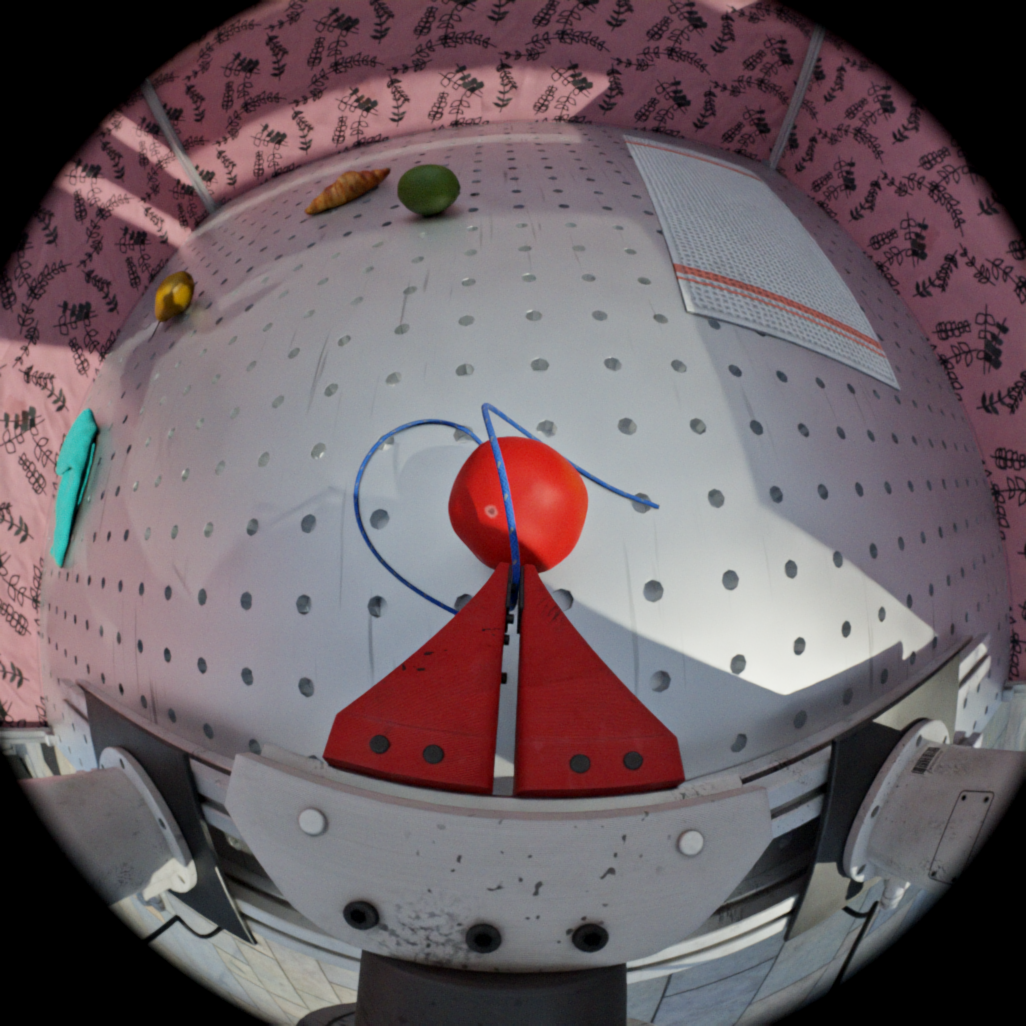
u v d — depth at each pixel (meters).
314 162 0.457
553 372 0.227
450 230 0.289
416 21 0.177
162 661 0.168
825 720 0.152
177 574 0.189
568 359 0.230
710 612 0.180
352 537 0.196
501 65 0.312
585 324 0.240
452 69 0.311
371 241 0.291
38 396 0.162
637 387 0.223
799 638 0.175
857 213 0.303
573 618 0.182
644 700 0.167
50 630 0.161
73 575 0.186
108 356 0.303
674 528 0.194
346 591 0.187
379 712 0.070
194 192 0.365
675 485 0.202
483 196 0.315
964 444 0.215
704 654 0.173
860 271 0.309
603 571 0.188
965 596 0.161
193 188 0.354
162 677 0.164
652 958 0.077
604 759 0.065
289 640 0.178
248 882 0.103
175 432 0.229
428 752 0.063
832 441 0.211
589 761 0.064
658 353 0.232
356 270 0.275
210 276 0.317
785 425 0.215
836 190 0.319
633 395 0.221
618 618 0.181
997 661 0.126
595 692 0.081
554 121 0.456
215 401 0.235
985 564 0.167
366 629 0.181
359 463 0.210
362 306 0.256
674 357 0.231
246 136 0.312
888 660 0.158
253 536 0.198
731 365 0.232
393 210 0.314
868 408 0.223
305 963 0.393
